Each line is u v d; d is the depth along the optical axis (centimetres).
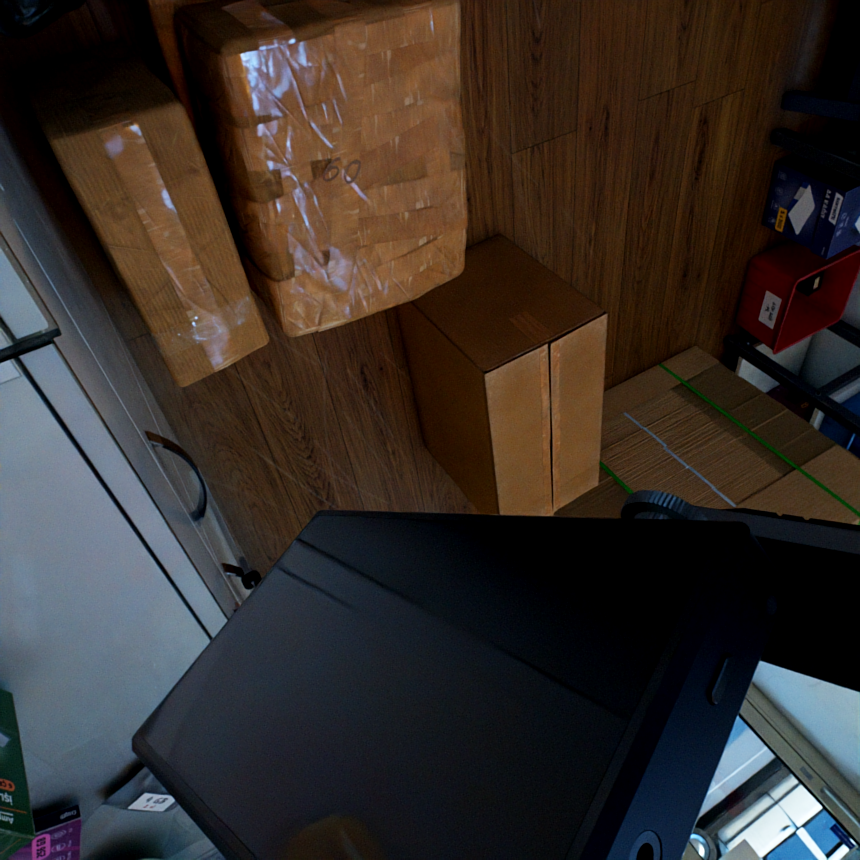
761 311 251.4
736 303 259.0
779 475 216.6
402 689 10.3
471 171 165.4
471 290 165.5
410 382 195.9
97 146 92.3
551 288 162.7
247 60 90.9
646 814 7.1
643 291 226.1
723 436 229.1
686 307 243.9
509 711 8.7
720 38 180.9
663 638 8.0
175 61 107.6
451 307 161.9
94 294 117.3
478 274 169.4
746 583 8.5
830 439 225.4
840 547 9.2
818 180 211.8
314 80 96.3
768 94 202.4
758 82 197.4
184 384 119.4
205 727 13.1
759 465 219.8
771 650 10.6
